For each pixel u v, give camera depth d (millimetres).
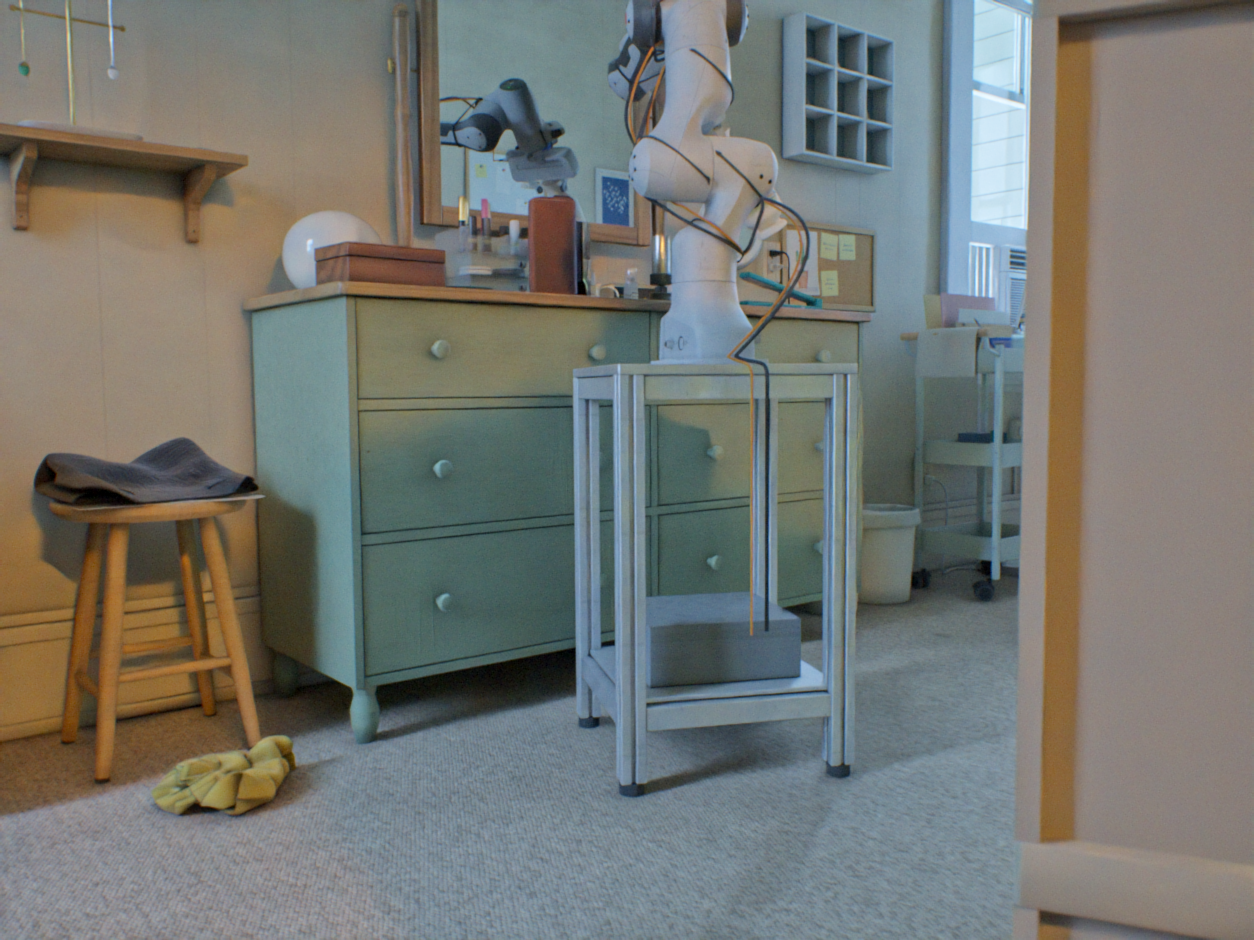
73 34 1976
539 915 1293
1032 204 431
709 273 1778
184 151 1947
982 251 3896
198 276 2137
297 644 2081
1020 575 442
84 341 2014
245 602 2211
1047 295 431
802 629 2815
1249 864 426
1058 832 453
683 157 1753
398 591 1925
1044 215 429
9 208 1926
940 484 3596
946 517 3571
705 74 1780
